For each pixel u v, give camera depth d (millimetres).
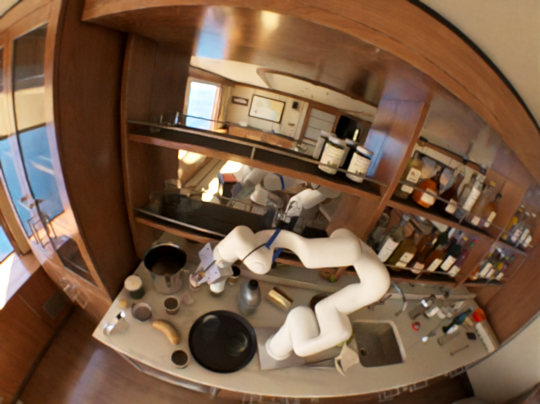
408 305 1024
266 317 855
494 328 730
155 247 830
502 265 778
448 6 153
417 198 643
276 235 582
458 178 586
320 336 479
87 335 1017
